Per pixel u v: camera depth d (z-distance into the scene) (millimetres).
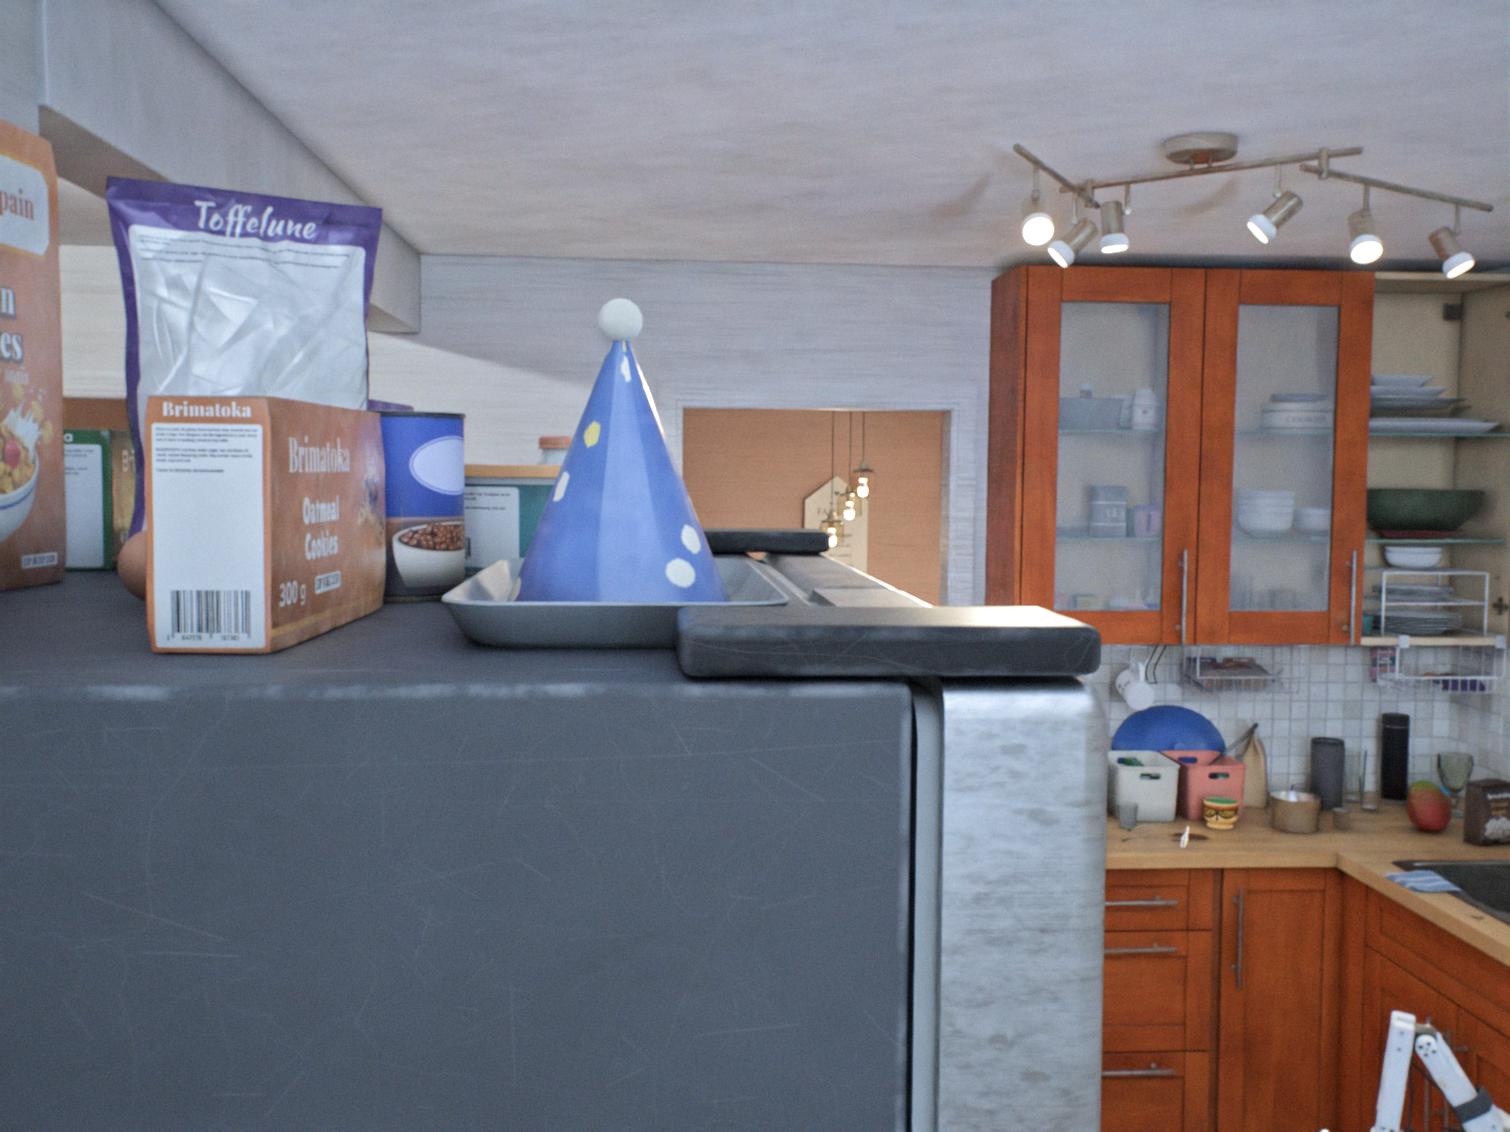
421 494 875
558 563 697
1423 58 2054
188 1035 550
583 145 2640
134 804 543
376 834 551
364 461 784
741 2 1823
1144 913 3669
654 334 4111
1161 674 4288
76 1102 548
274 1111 554
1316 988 3726
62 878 542
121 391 3990
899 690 565
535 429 4099
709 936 564
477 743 552
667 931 563
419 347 4059
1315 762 4126
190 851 546
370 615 799
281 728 546
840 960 569
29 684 543
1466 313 4258
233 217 1093
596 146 2647
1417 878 3415
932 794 576
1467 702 4268
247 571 627
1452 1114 3216
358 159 2789
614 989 562
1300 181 2915
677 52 2044
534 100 2321
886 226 3483
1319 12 1850
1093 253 3889
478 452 4090
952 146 2618
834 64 2096
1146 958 3684
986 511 4216
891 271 4155
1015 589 3907
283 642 645
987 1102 578
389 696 549
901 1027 574
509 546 1057
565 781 556
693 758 559
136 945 546
